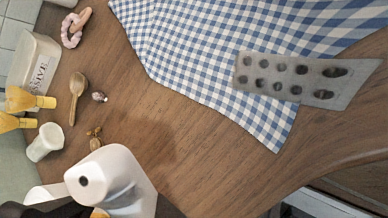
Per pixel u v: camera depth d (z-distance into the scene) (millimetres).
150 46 246
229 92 160
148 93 242
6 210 97
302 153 102
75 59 396
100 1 346
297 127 107
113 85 297
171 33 221
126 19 278
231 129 155
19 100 419
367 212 375
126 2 276
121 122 275
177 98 207
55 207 109
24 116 599
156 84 233
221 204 148
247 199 129
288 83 114
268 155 122
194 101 190
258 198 121
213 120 171
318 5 101
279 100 120
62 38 419
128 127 263
